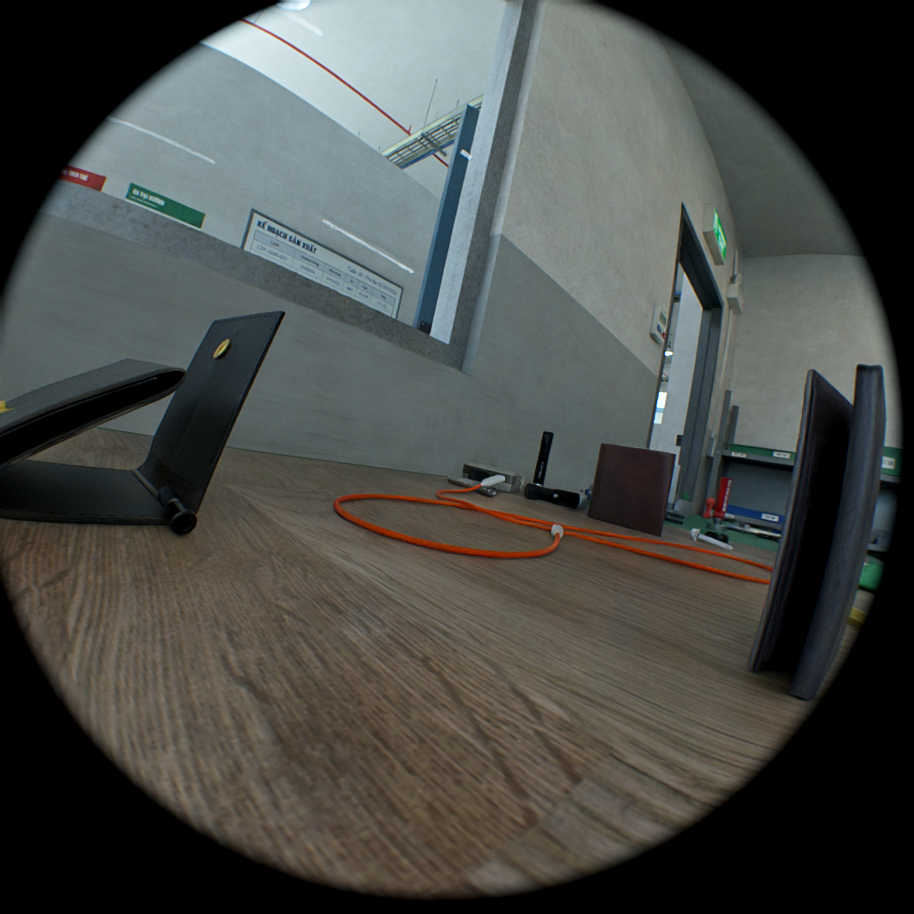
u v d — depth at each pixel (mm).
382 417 652
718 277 2186
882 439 122
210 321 456
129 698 60
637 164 1226
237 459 380
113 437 331
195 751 54
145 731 54
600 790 63
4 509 108
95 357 379
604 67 1022
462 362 809
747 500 2596
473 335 802
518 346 884
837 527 106
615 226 1151
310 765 58
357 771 59
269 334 180
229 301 468
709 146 1894
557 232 935
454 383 759
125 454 271
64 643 67
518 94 820
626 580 226
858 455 103
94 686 59
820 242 2288
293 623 104
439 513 323
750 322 2729
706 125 1766
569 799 60
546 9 808
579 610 161
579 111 947
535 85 811
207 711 64
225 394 183
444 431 757
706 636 152
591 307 1098
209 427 181
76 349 365
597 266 1096
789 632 127
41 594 79
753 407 2653
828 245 2275
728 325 2477
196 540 145
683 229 1707
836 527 106
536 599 165
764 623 121
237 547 149
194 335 446
